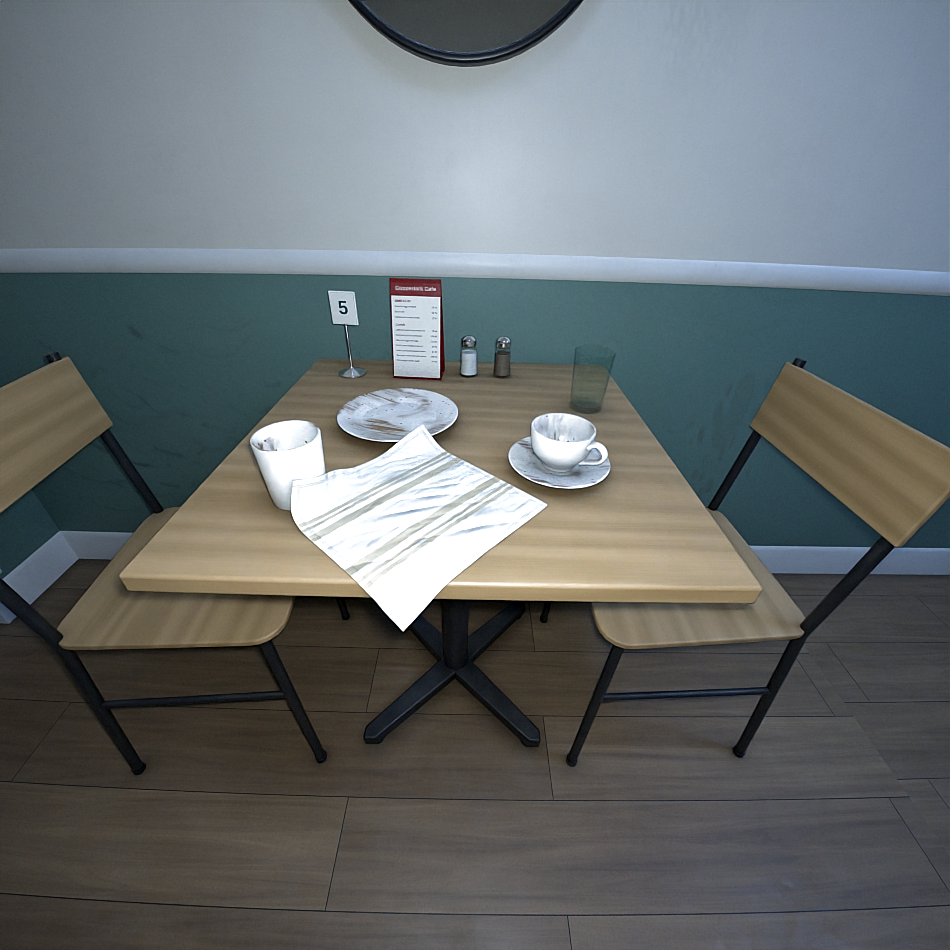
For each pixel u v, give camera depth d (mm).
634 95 762
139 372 1068
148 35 715
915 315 975
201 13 701
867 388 1079
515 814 874
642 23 707
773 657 1189
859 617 1308
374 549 481
